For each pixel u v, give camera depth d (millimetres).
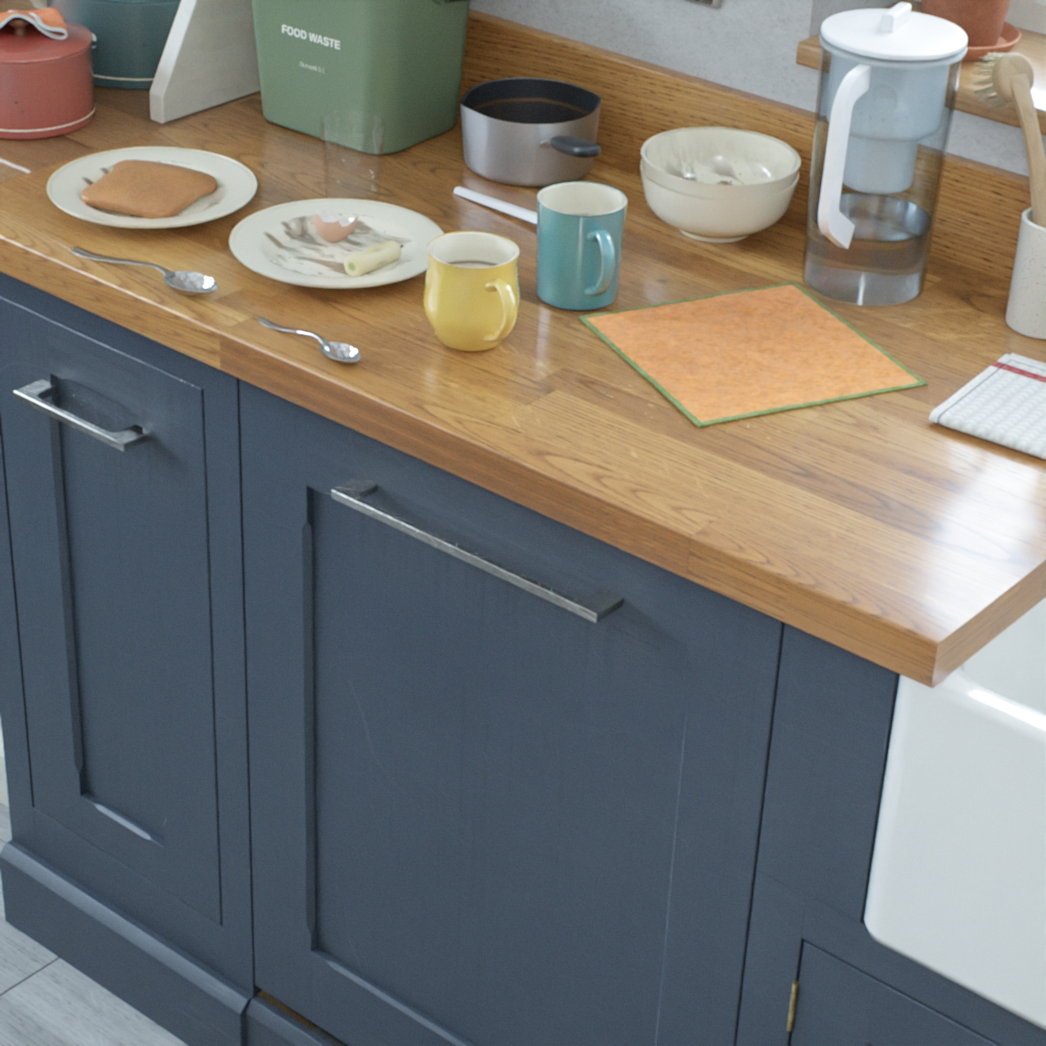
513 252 2001
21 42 2424
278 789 2278
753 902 1894
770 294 2137
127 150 2338
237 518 2155
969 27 2197
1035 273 2051
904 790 1717
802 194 2309
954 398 1947
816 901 1846
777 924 1886
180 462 2180
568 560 1885
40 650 2470
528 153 2322
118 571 2333
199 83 2511
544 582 1913
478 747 2065
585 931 2064
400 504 1995
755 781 1840
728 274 2178
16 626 2483
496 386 1956
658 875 1972
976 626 1679
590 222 2045
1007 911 1696
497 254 2024
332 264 2146
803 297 2134
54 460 2319
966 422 1908
